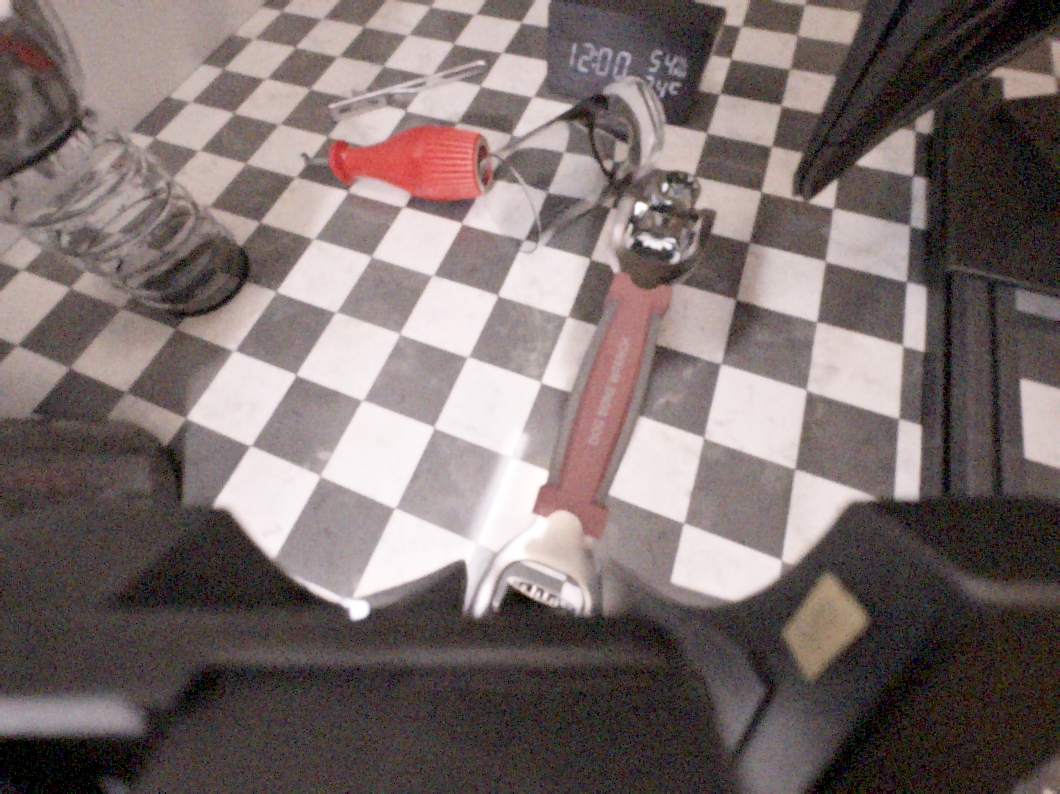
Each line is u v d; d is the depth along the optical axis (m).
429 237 0.320
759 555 0.224
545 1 0.436
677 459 0.246
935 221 0.295
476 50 0.409
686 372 0.267
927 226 0.301
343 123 0.377
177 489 0.253
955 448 0.219
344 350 0.285
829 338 0.271
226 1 0.424
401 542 0.235
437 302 0.297
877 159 0.328
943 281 0.269
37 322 0.307
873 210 0.309
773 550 0.224
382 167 0.307
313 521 0.242
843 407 0.253
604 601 0.128
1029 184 0.266
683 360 0.270
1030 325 0.267
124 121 0.379
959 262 0.246
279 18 0.448
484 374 0.273
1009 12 0.108
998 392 0.223
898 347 0.266
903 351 0.265
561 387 0.267
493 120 0.368
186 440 0.266
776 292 0.286
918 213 0.306
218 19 0.423
